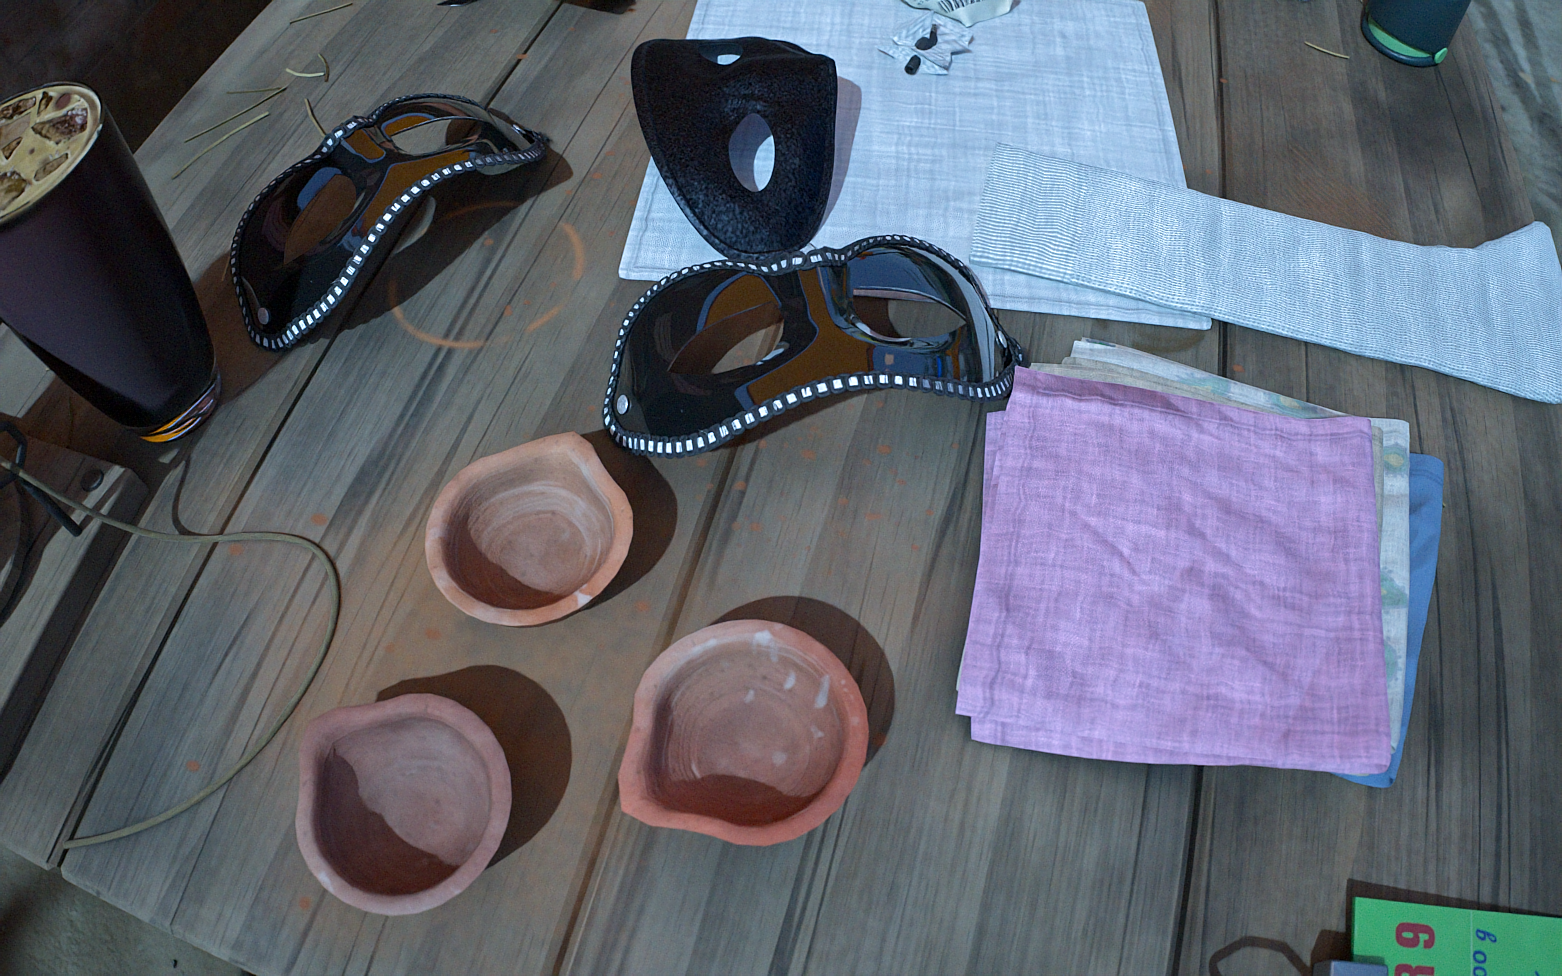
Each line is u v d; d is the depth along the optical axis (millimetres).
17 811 332
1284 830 338
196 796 338
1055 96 545
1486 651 372
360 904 295
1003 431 416
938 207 496
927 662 374
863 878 332
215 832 334
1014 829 341
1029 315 462
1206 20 596
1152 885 329
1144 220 484
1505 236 489
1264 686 348
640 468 418
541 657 373
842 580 392
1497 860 326
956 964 317
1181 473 396
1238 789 346
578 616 382
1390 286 467
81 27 1405
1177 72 564
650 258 477
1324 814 340
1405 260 476
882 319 460
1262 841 336
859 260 413
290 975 308
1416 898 321
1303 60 578
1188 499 390
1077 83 552
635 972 315
